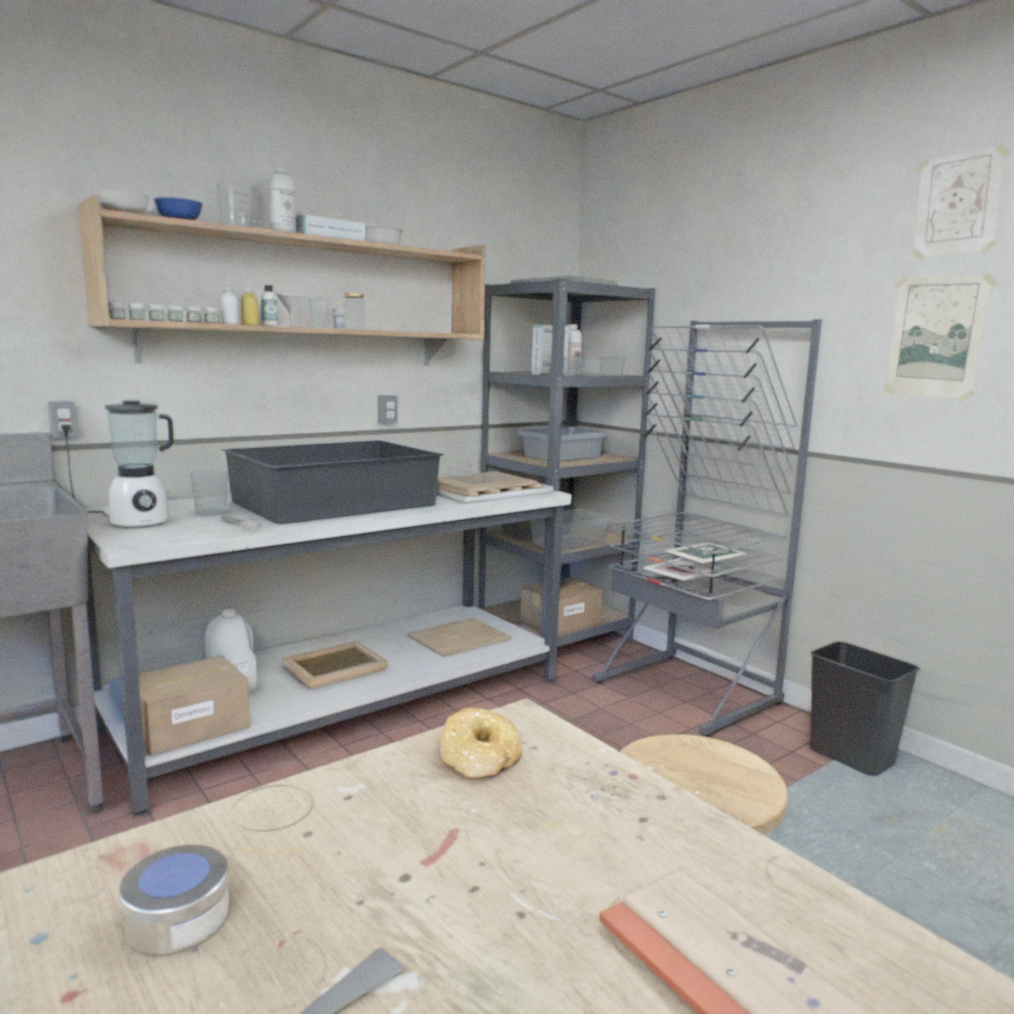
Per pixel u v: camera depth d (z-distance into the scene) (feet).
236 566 9.757
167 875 2.303
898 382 8.615
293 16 8.413
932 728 8.719
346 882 2.518
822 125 9.001
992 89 7.614
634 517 11.994
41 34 7.591
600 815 2.919
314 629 10.596
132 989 2.082
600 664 11.210
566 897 2.477
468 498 9.340
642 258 11.333
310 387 9.950
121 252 8.351
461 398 11.435
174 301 8.766
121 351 8.520
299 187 9.414
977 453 8.059
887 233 8.547
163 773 7.480
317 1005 2.021
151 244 8.518
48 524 6.632
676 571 9.953
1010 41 7.454
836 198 8.959
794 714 9.825
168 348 8.813
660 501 11.543
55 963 2.161
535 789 3.079
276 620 10.224
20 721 8.507
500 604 12.510
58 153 7.846
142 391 8.723
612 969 2.194
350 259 9.982
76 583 6.880
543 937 2.306
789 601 9.784
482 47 9.145
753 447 10.181
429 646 10.244
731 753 4.946
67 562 6.793
